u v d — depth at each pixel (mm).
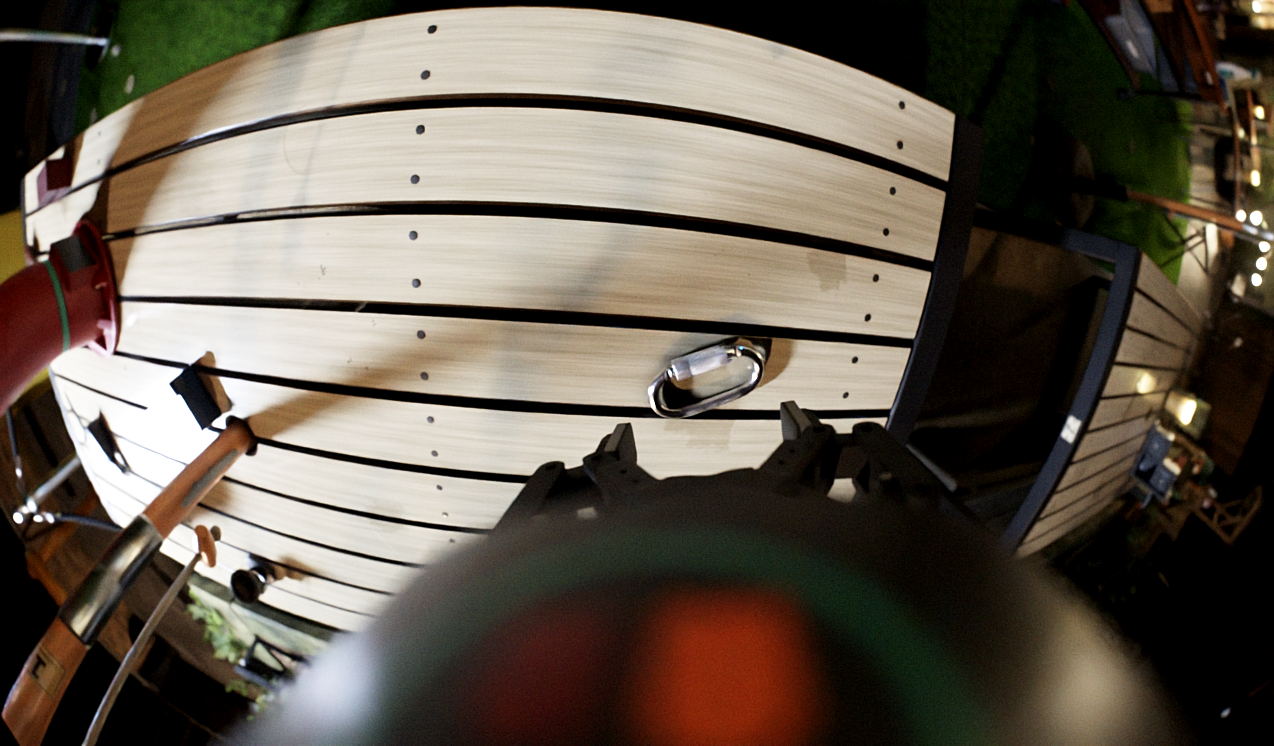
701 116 289
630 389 359
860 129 294
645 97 274
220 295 278
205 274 267
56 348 148
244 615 618
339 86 236
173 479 217
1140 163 1072
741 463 403
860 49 900
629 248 315
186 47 578
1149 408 619
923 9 840
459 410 350
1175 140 1001
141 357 284
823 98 283
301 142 247
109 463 295
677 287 330
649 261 320
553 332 334
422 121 260
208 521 380
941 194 320
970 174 314
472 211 294
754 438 393
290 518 384
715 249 322
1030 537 647
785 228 321
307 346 311
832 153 301
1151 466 674
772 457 126
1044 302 1290
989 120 989
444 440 359
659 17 251
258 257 274
